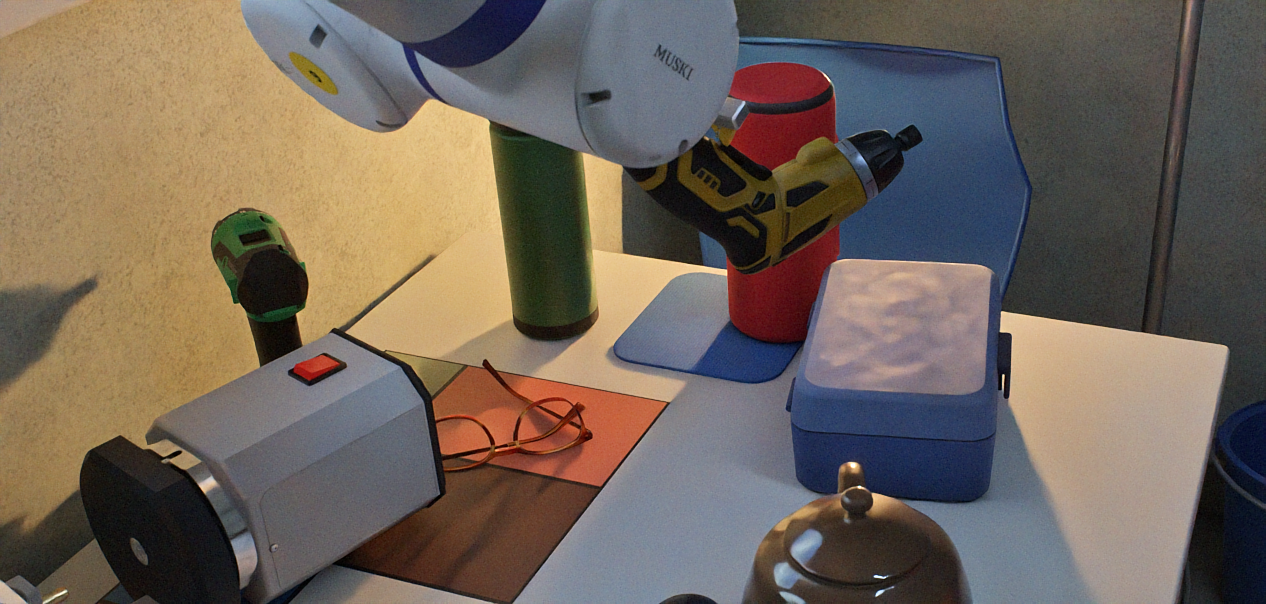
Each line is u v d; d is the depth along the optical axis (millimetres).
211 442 966
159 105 1124
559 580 1043
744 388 1252
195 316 1197
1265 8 1901
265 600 994
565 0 624
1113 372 1257
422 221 1485
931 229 1824
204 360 1215
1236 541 2006
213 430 978
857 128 1813
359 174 1374
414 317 1373
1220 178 2028
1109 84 2020
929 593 858
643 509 1111
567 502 1119
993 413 1076
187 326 1190
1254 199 2025
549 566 1056
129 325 1130
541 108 650
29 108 1012
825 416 1081
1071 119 2063
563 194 1265
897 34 2094
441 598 1028
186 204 1168
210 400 1010
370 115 750
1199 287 2114
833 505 895
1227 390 2175
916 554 866
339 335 1080
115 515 969
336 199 1347
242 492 947
